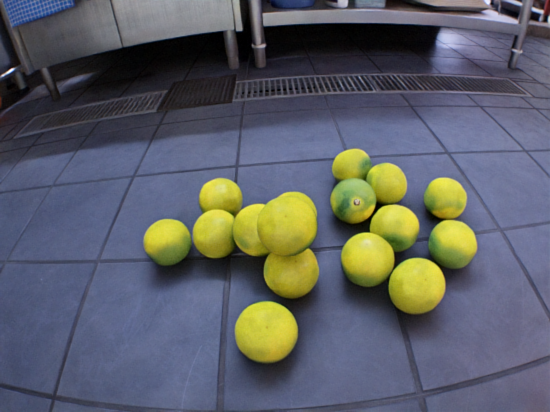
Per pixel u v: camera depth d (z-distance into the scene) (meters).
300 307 0.354
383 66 0.911
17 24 0.693
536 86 0.821
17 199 0.543
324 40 1.154
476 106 0.705
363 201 0.408
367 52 1.022
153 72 1.018
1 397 0.261
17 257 0.427
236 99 0.774
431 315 0.330
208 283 0.385
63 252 0.432
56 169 0.610
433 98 0.734
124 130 0.707
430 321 0.324
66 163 0.624
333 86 0.825
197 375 0.299
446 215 0.407
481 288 0.346
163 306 0.362
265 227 0.309
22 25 0.742
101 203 0.512
